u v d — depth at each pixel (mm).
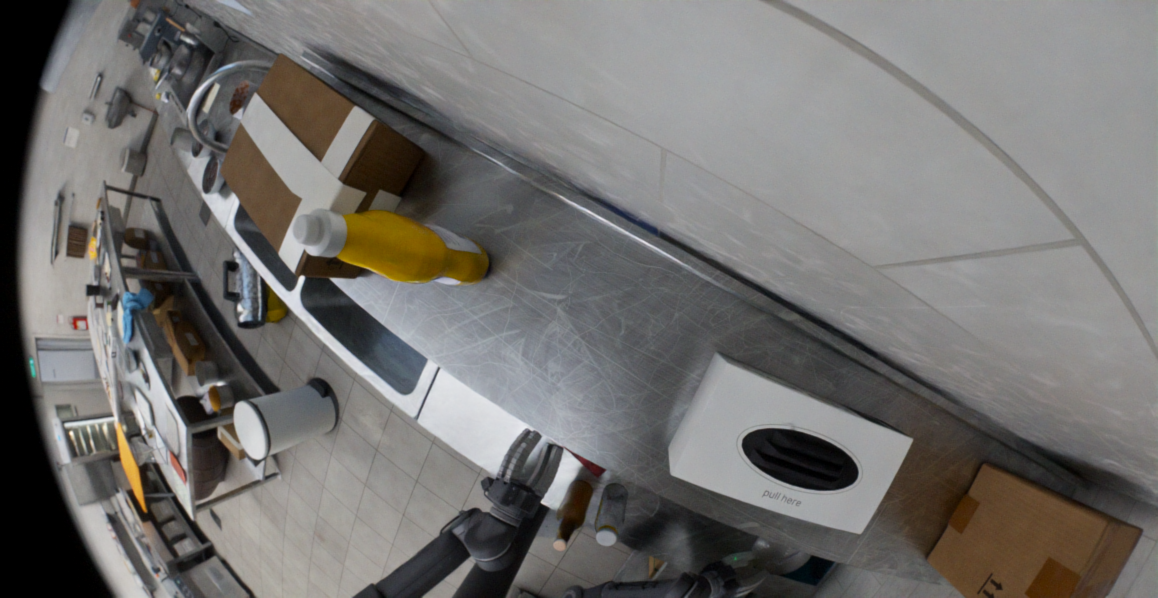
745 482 323
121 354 906
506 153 424
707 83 94
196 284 1856
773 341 397
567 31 101
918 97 57
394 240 250
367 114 317
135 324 937
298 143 314
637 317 400
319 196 310
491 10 106
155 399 904
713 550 893
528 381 395
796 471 317
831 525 318
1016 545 250
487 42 134
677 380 394
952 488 379
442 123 387
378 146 335
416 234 272
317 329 943
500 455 917
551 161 324
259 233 1099
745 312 400
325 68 397
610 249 405
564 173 350
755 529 380
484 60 156
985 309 117
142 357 922
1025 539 244
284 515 1718
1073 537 182
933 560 354
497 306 401
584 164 267
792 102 82
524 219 408
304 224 181
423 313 401
